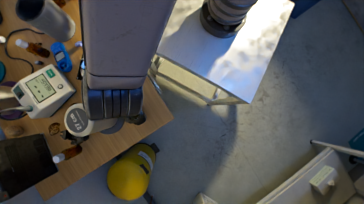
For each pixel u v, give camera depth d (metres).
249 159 1.196
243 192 1.187
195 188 1.182
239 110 1.207
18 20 0.458
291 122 1.212
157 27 0.075
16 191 0.304
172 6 0.069
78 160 0.449
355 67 1.240
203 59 0.537
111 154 0.451
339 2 1.257
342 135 1.218
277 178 1.196
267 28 0.545
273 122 1.209
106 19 0.060
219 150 1.195
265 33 0.545
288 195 0.980
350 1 1.198
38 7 0.375
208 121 1.200
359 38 1.250
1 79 0.444
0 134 0.448
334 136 1.216
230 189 1.186
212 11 0.453
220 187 1.186
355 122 1.224
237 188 1.188
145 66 0.099
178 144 1.191
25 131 0.448
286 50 1.230
